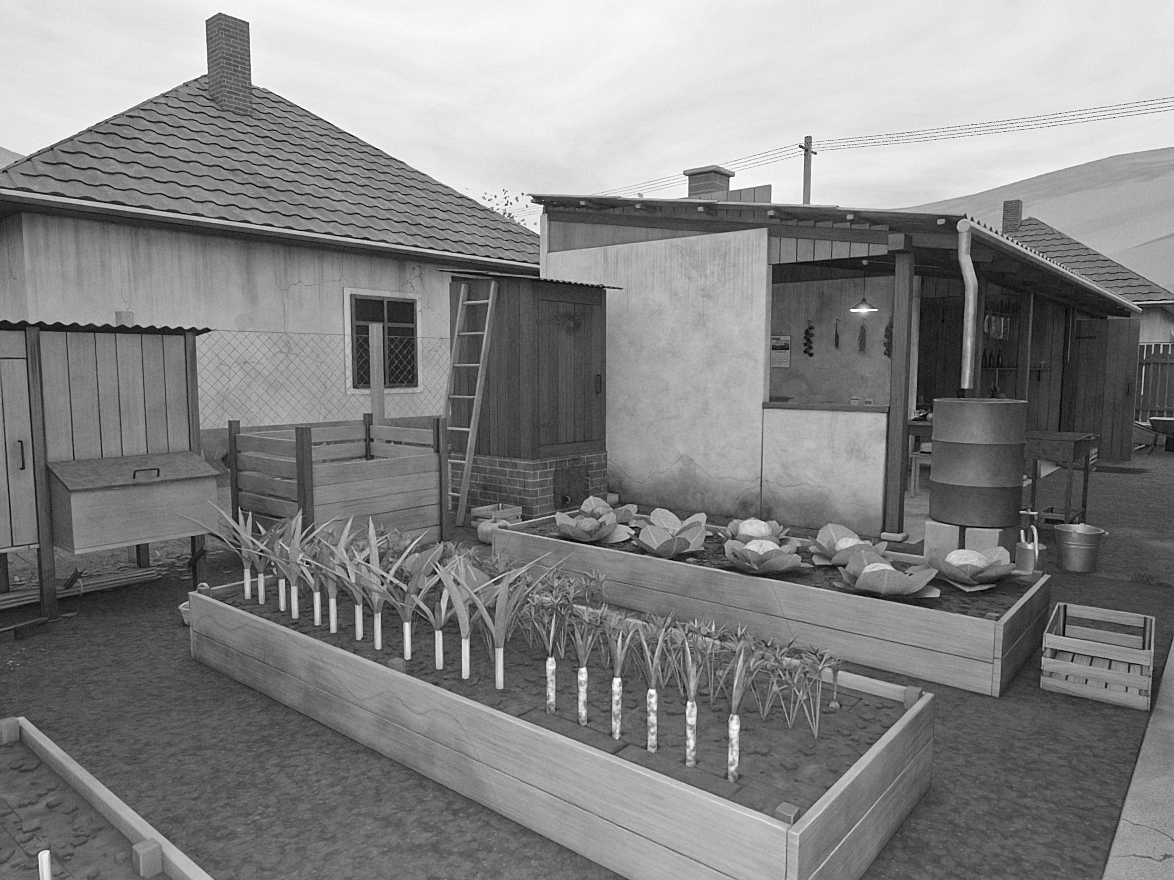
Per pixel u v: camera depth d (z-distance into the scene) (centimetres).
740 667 214.2
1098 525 685.6
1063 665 331.9
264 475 600.3
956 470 528.2
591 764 217.3
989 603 366.6
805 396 1110.6
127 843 182.1
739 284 689.5
